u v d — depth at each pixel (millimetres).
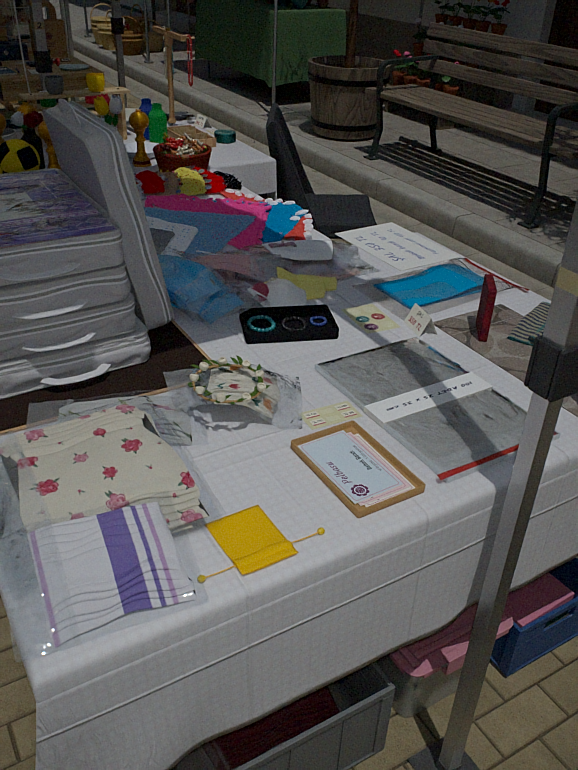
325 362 1462
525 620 1739
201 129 3080
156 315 1513
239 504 1114
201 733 1079
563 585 1837
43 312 1250
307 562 1020
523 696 1705
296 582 1014
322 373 1435
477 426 1293
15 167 2303
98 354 1378
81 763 966
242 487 1148
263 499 1126
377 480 1162
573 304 940
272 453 1224
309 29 6264
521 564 1346
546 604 1783
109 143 1296
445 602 1266
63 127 1381
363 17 7411
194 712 1038
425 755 1567
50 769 939
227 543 1041
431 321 1588
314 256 1851
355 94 5293
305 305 1642
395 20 7038
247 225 2097
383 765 1552
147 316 1504
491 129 4154
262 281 1782
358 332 1599
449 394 1375
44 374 1334
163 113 2788
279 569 1005
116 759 992
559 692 1717
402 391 1381
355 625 1151
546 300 1775
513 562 1203
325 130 5513
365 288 1795
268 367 1460
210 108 6513
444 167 5025
